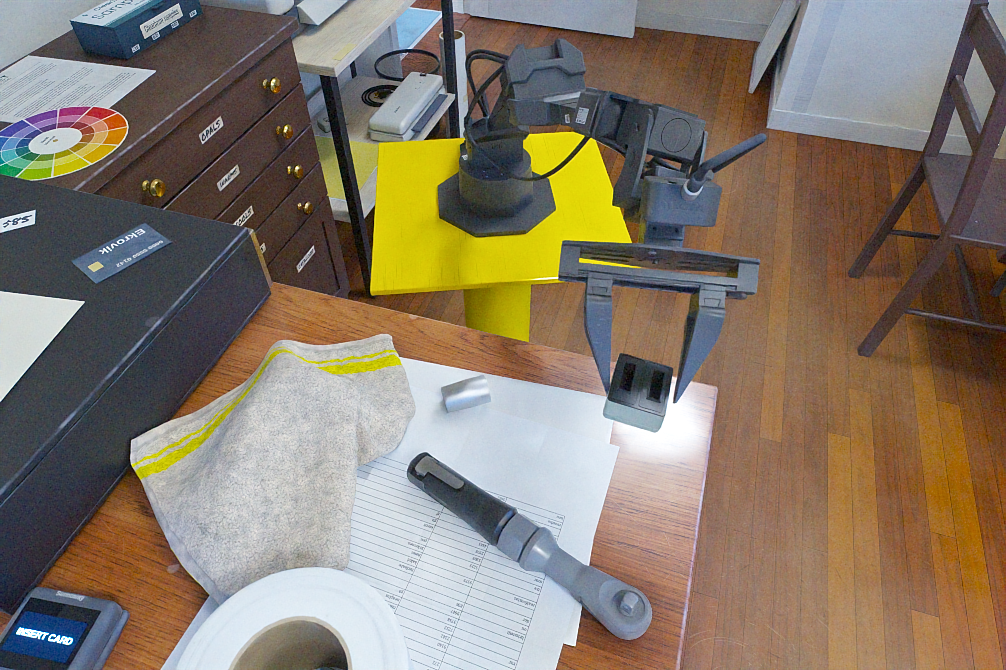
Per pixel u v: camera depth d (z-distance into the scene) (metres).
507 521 0.582
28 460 0.544
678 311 2.093
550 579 0.582
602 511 0.626
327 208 1.802
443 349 0.767
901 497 1.646
